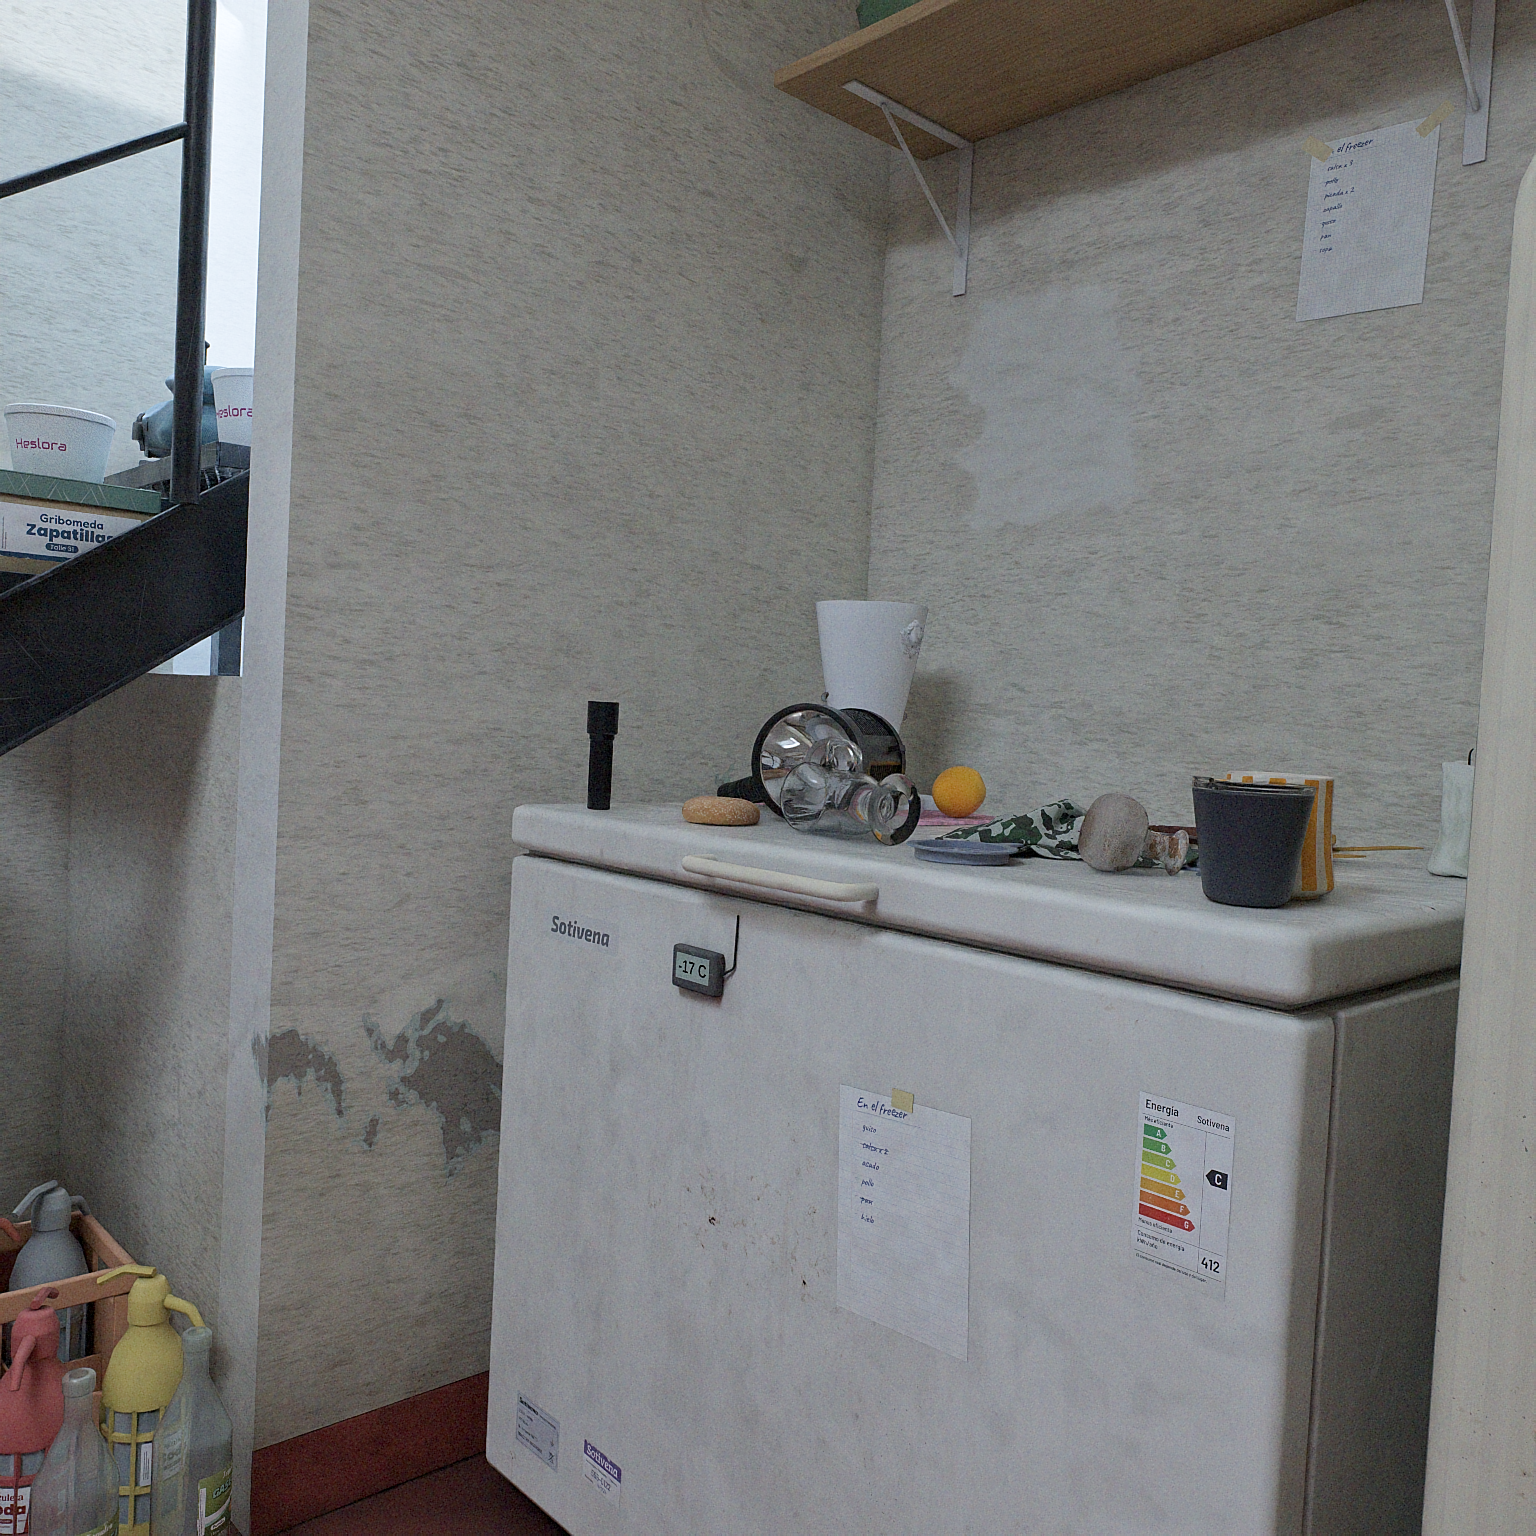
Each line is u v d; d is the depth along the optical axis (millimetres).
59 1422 1395
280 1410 1522
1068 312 1835
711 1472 1308
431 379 1573
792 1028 1231
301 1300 1531
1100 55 1689
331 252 1480
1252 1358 894
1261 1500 890
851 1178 1172
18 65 1971
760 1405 1256
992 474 1929
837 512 2054
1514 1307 824
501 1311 1601
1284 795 949
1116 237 1780
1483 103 1436
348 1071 1554
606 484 1754
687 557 1855
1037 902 1026
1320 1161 903
